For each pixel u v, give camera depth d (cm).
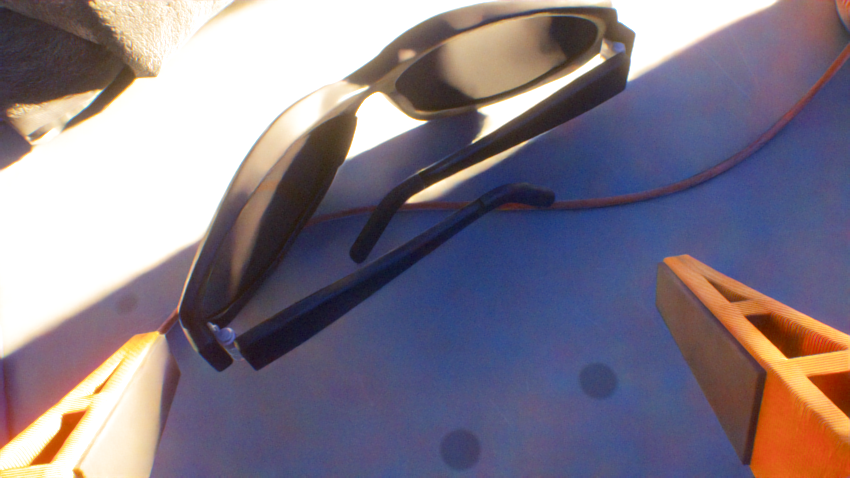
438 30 16.9
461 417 15.8
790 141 18.9
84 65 22.1
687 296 9.3
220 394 16.9
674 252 17.4
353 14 24.6
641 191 18.4
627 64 17.9
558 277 17.5
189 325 14.7
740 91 20.2
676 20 22.2
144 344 10.1
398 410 16.1
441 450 15.4
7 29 23.6
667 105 20.2
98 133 22.9
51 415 8.6
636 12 22.7
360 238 17.5
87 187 21.5
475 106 20.7
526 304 17.2
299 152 17.1
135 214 20.6
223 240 14.8
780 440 7.3
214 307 16.2
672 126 19.8
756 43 21.2
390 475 15.3
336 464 15.6
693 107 20.1
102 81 22.3
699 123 19.7
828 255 16.8
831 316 15.9
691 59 21.2
